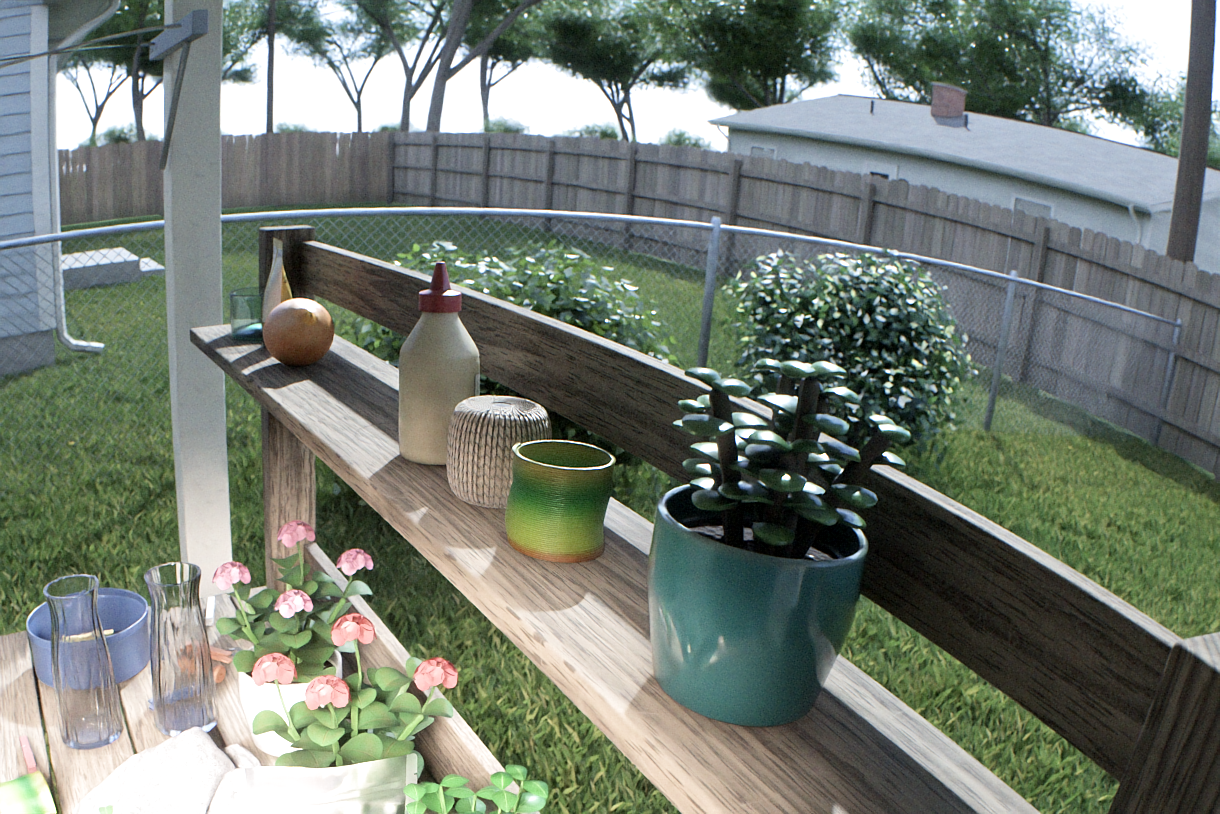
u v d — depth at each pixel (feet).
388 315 3.438
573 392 2.471
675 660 1.657
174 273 5.432
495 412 2.302
